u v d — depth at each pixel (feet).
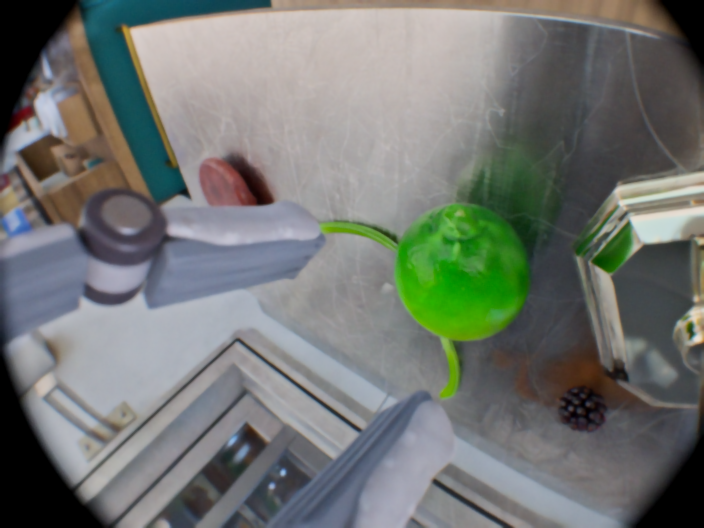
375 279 0.746
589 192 0.381
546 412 0.652
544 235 0.449
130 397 1.318
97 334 1.578
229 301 1.725
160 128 2.137
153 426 1.085
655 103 0.291
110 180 2.121
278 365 1.266
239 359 1.292
